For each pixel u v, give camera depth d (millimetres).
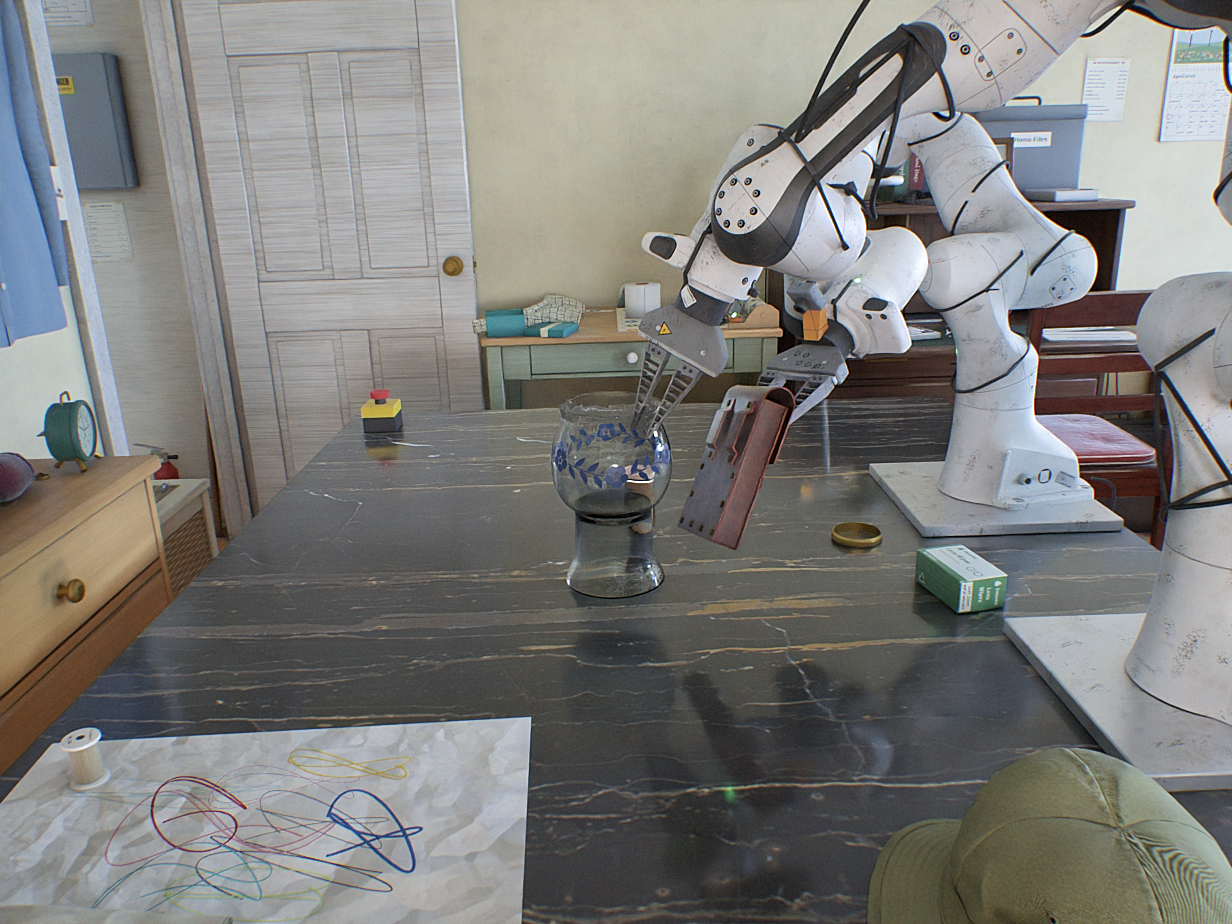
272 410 3054
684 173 3019
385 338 2974
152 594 1400
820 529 1342
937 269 1282
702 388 3240
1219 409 821
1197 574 833
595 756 845
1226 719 829
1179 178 3034
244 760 855
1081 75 2935
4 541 1086
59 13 2856
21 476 1212
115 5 2852
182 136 2820
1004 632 1033
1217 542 813
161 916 651
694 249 988
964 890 579
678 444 1766
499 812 776
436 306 2933
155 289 3121
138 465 1358
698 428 1866
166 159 2856
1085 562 1205
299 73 2735
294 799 799
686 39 2896
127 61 2902
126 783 827
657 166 3012
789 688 943
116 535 1304
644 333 1074
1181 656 853
